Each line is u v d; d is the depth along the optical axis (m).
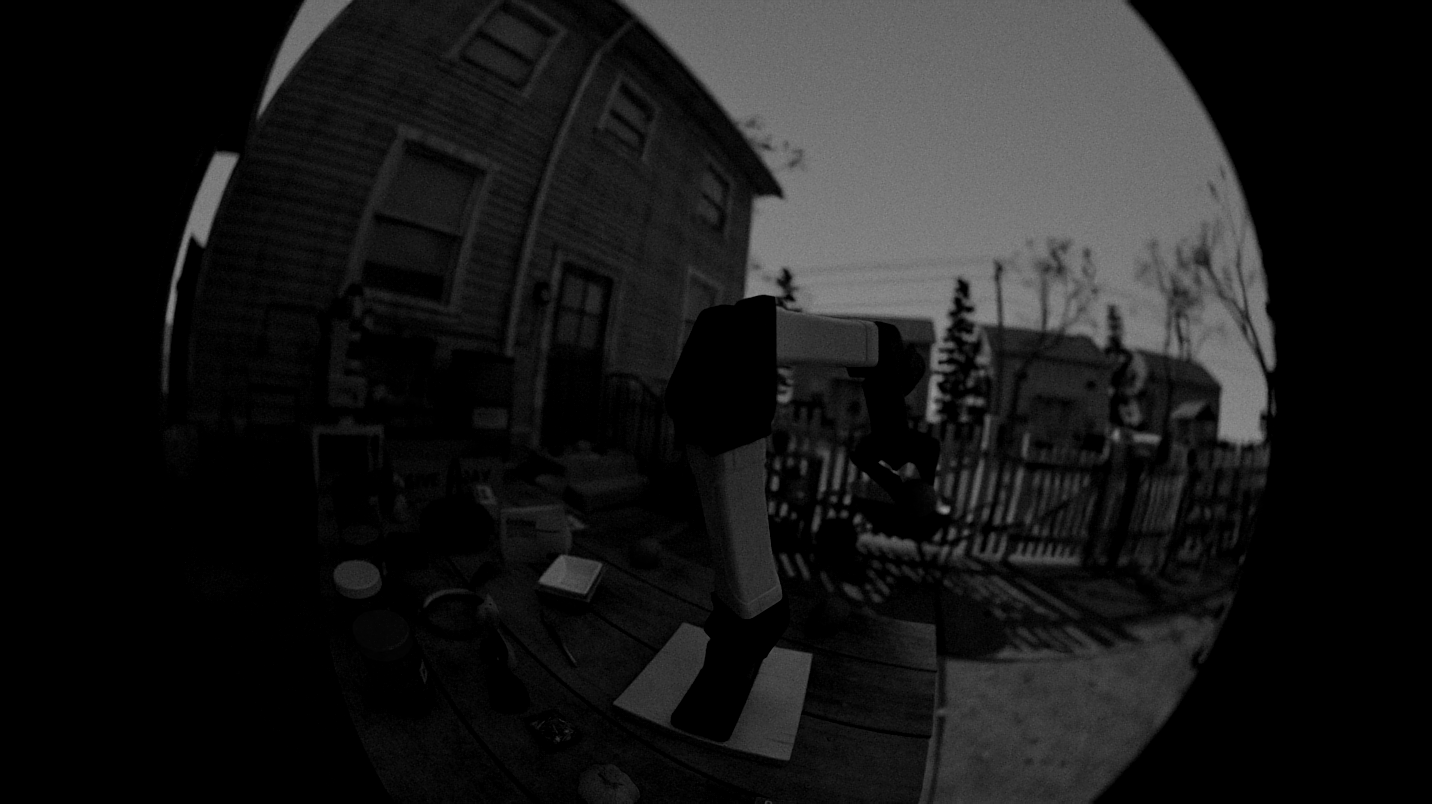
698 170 5.265
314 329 1.359
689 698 0.302
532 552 0.593
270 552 0.603
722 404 0.267
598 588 0.563
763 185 6.833
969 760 0.448
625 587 0.585
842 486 2.884
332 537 0.370
